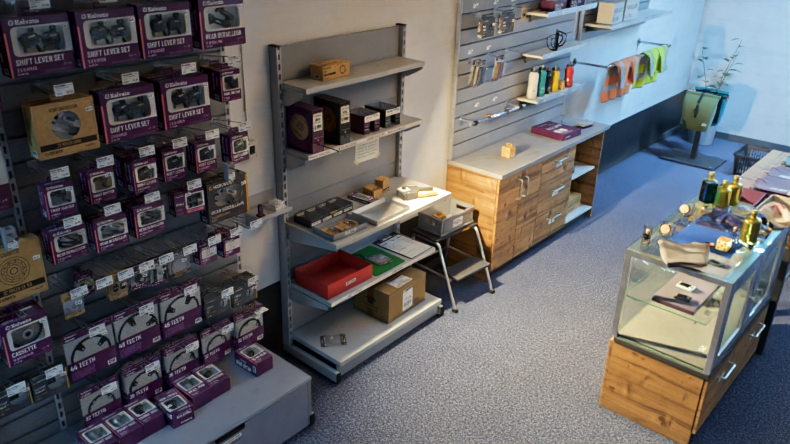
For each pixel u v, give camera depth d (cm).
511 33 510.5
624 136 735.1
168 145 302.5
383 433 364.0
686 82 827.5
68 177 284.8
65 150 259.4
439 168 495.7
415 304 449.8
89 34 253.9
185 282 329.7
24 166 270.5
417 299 449.9
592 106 655.3
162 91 283.0
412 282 439.3
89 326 295.9
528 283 508.5
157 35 279.3
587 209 608.0
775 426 376.6
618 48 659.9
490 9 481.7
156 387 332.4
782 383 410.2
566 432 368.2
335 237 364.7
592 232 589.2
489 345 436.9
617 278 518.5
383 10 405.0
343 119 371.3
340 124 370.7
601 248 562.5
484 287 501.7
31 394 282.8
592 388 401.6
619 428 372.1
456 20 460.0
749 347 403.1
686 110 723.6
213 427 320.2
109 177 282.5
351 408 380.9
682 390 352.3
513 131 552.3
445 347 433.8
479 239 488.8
